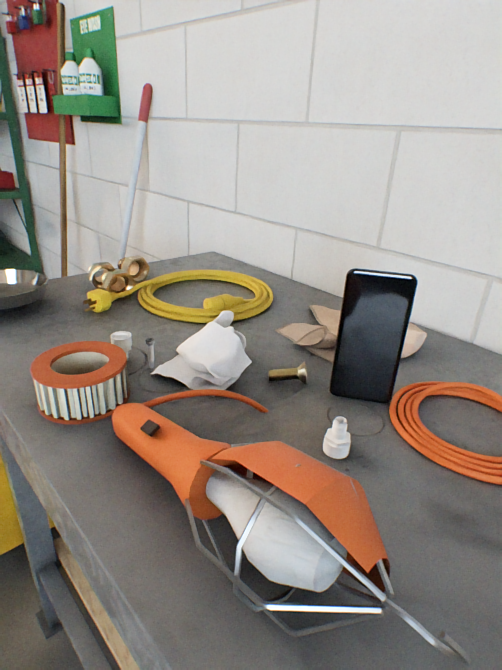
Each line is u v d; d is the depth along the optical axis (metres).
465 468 0.414
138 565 0.312
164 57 1.097
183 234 1.241
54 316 0.700
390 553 0.332
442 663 0.264
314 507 0.241
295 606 0.231
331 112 0.788
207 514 0.333
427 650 0.270
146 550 0.323
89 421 0.457
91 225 1.693
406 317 0.469
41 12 1.462
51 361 0.473
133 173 1.211
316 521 0.262
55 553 1.033
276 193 0.938
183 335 0.661
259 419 0.478
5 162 2.289
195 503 0.321
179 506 0.363
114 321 0.694
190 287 0.862
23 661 1.044
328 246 0.873
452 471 0.419
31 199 2.137
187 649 0.263
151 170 1.277
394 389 0.551
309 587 0.253
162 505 0.363
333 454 0.425
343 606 0.231
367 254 0.811
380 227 0.776
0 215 2.638
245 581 0.305
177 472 0.331
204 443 0.341
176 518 0.351
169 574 0.307
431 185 0.691
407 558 0.329
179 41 1.040
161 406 0.491
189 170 1.143
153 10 1.080
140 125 1.182
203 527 0.345
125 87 1.263
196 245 1.208
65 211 1.619
